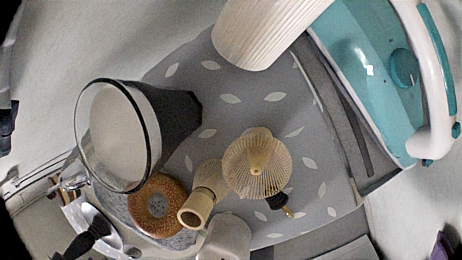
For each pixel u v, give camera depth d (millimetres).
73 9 159
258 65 180
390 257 681
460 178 138
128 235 327
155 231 209
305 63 226
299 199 251
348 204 243
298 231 262
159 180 243
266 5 118
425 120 200
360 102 194
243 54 165
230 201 266
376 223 937
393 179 522
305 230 260
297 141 236
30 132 286
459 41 82
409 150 152
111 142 136
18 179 266
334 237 1228
